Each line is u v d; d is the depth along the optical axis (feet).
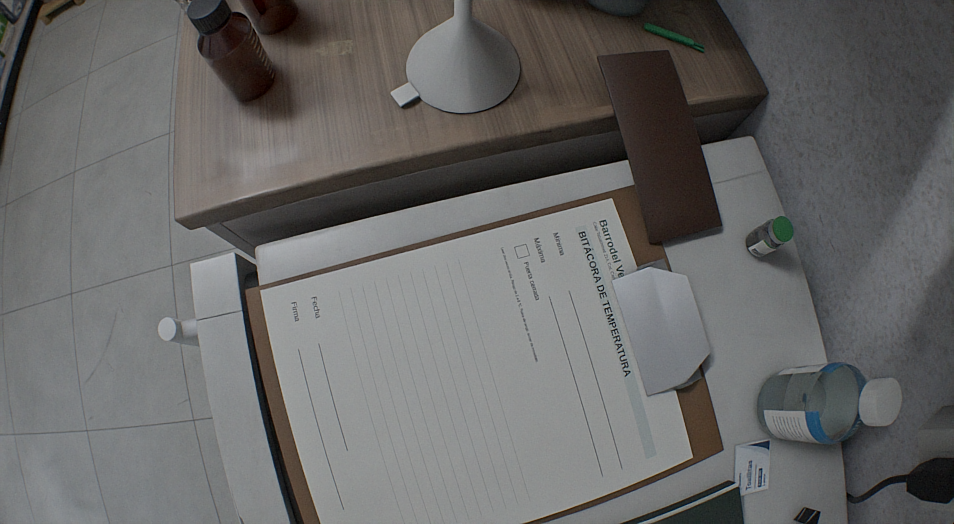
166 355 3.923
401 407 1.094
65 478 3.495
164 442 3.696
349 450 1.060
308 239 1.238
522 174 1.522
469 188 1.529
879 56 0.819
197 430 3.746
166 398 3.813
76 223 4.271
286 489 1.110
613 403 1.109
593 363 1.135
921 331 0.835
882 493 0.945
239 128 1.255
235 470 1.083
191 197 1.200
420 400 1.101
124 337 3.954
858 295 1.089
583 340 1.150
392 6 1.366
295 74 1.300
